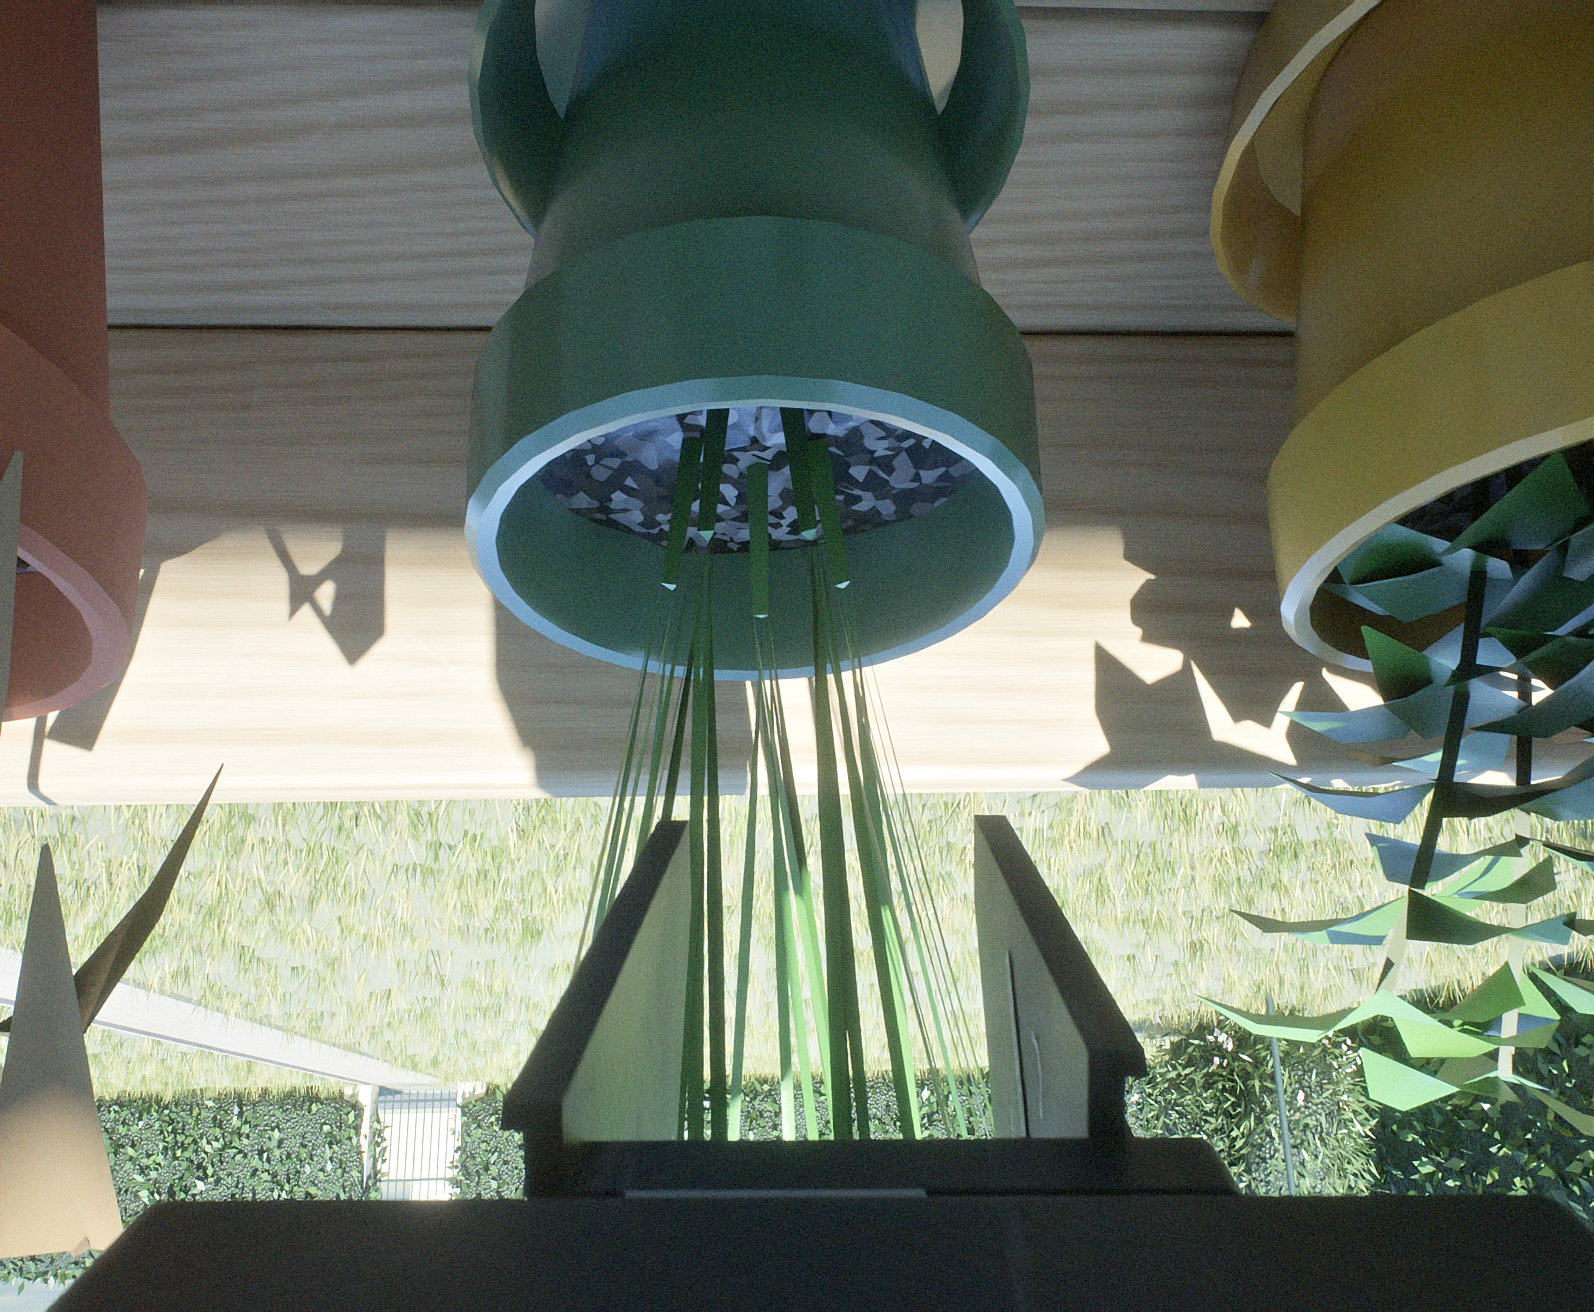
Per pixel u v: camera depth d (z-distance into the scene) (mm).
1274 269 324
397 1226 75
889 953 240
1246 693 349
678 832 159
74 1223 167
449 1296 68
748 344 187
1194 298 368
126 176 311
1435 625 304
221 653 337
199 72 282
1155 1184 85
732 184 204
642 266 193
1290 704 349
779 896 254
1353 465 235
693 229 193
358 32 274
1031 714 344
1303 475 251
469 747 333
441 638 341
